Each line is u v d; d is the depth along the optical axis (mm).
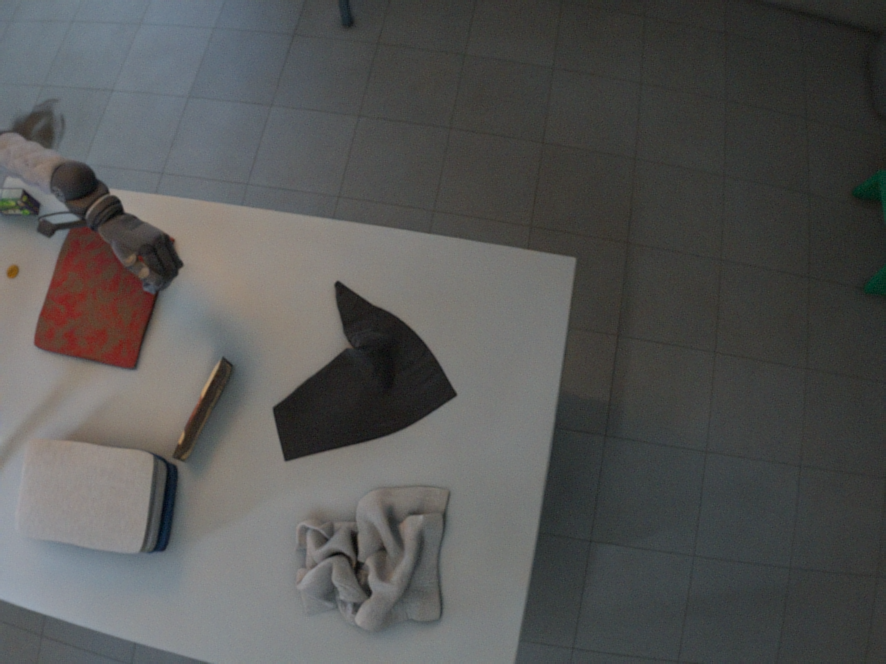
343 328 1282
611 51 2433
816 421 2073
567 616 1951
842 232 2234
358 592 1124
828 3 2396
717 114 2359
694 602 1948
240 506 1210
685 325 2164
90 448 1151
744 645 1908
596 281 2208
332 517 1202
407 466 1222
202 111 2410
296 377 1267
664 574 1973
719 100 2374
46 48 2521
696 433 2076
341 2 2362
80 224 1082
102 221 1084
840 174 2292
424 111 2382
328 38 2475
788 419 2078
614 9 2484
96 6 2565
